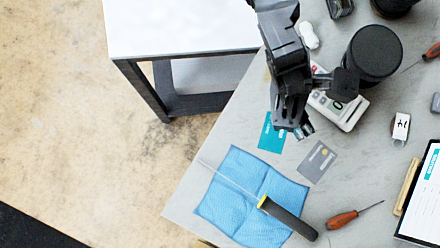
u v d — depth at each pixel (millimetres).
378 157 997
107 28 1047
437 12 1060
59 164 1739
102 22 1826
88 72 1795
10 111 1735
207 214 924
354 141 993
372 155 995
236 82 1627
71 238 1712
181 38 1071
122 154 1779
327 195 969
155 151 1799
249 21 1101
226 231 926
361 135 997
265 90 974
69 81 1780
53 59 1780
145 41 1057
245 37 1095
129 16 1058
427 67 1040
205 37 1080
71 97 1774
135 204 1764
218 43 1083
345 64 968
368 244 971
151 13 1066
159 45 1061
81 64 1794
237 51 1114
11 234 1683
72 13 1812
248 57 1644
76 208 1730
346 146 988
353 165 986
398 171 1000
